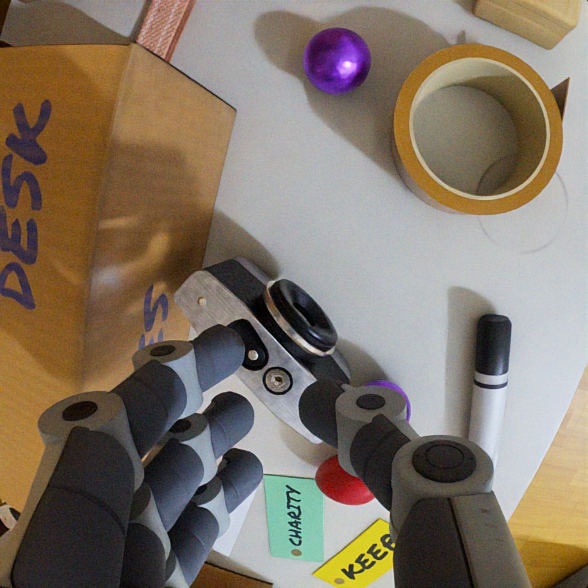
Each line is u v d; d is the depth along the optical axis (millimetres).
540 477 1004
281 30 245
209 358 136
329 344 217
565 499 999
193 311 214
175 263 244
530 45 210
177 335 281
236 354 146
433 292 262
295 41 244
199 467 127
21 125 156
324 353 214
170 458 120
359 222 263
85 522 58
